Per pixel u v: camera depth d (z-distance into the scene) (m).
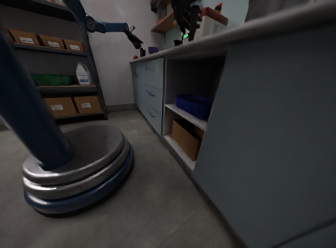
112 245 0.453
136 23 1.476
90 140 0.680
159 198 0.635
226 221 0.552
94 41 1.339
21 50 1.090
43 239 0.455
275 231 0.303
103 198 0.581
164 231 0.504
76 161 0.522
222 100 0.374
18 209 0.541
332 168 0.199
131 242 0.465
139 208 0.582
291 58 0.218
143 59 1.007
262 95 0.271
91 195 0.524
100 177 0.544
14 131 0.365
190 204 0.617
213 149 0.454
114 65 1.563
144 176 0.761
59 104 1.220
